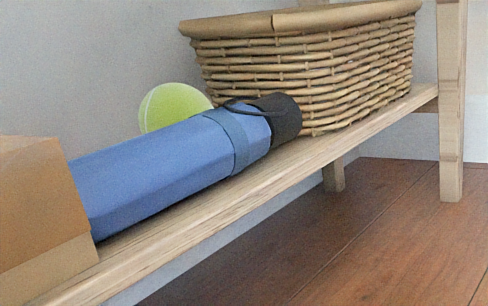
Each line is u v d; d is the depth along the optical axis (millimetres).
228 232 733
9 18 454
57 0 489
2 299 246
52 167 259
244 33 470
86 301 273
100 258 298
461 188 812
